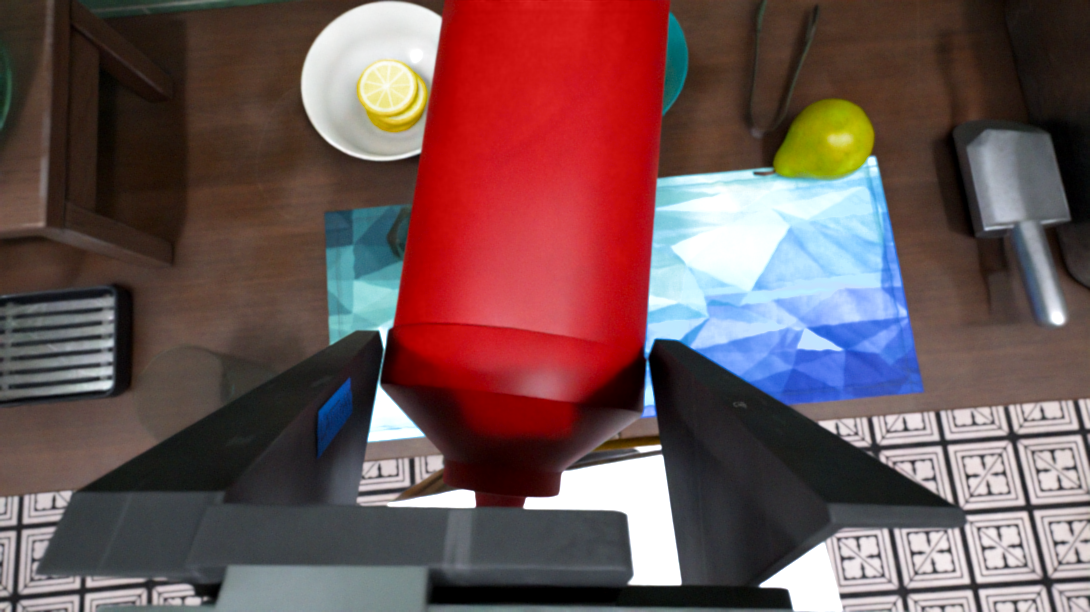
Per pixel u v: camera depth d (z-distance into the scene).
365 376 0.156
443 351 0.152
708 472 0.128
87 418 0.549
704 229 0.559
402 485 1.404
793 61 0.585
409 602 0.068
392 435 0.537
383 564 0.070
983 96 0.573
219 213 0.578
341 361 0.140
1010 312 0.539
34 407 0.553
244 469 0.085
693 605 0.092
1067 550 1.337
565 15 0.170
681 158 0.572
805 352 0.538
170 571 0.073
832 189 0.562
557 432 0.157
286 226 0.574
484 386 0.147
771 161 0.569
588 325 0.156
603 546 0.073
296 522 0.072
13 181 0.428
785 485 0.094
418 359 0.156
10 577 1.399
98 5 0.600
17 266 0.575
